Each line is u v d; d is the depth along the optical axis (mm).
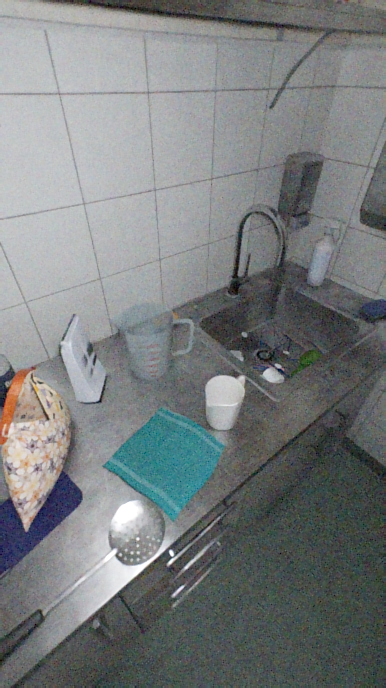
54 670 658
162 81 722
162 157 815
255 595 1251
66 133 660
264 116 948
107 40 624
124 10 621
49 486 611
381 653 1143
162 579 827
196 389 856
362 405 1434
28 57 568
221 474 678
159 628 1175
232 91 843
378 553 1368
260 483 967
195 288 1159
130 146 752
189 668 1102
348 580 1295
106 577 541
